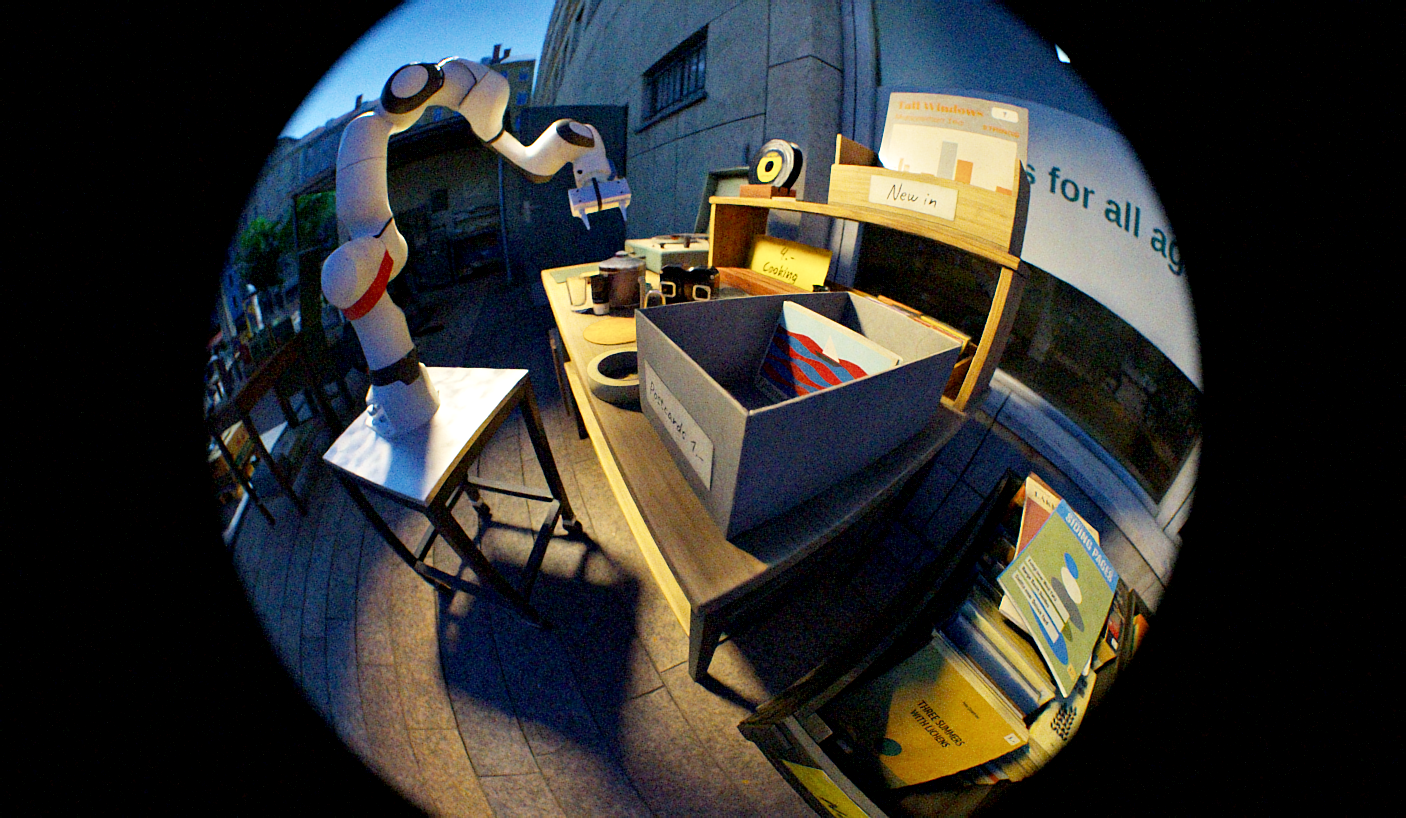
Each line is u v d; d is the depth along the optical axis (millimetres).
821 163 1071
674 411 254
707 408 199
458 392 590
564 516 943
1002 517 352
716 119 1376
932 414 340
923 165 402
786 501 238
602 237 3006
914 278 1725
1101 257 347
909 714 181
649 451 302
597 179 593
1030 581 192
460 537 429
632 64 1961
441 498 395
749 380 413
